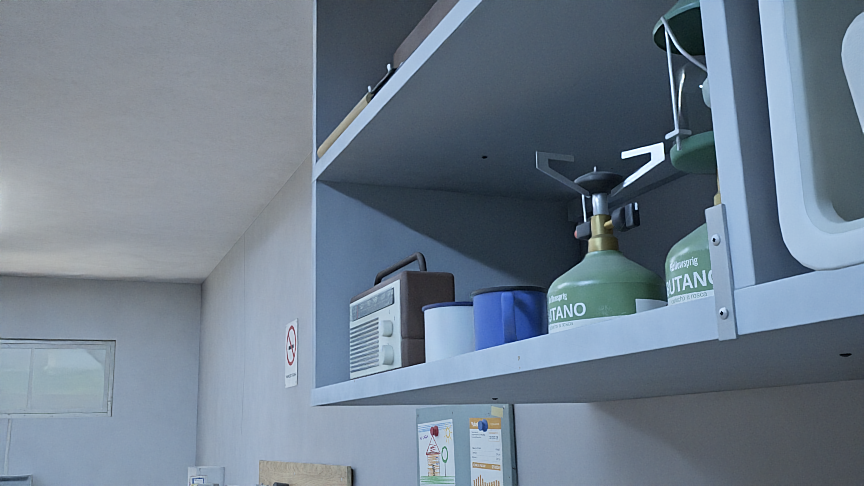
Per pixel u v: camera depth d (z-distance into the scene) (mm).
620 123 1134
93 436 5543
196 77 2632
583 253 1498
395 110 1068
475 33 869
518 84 999
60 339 5597
